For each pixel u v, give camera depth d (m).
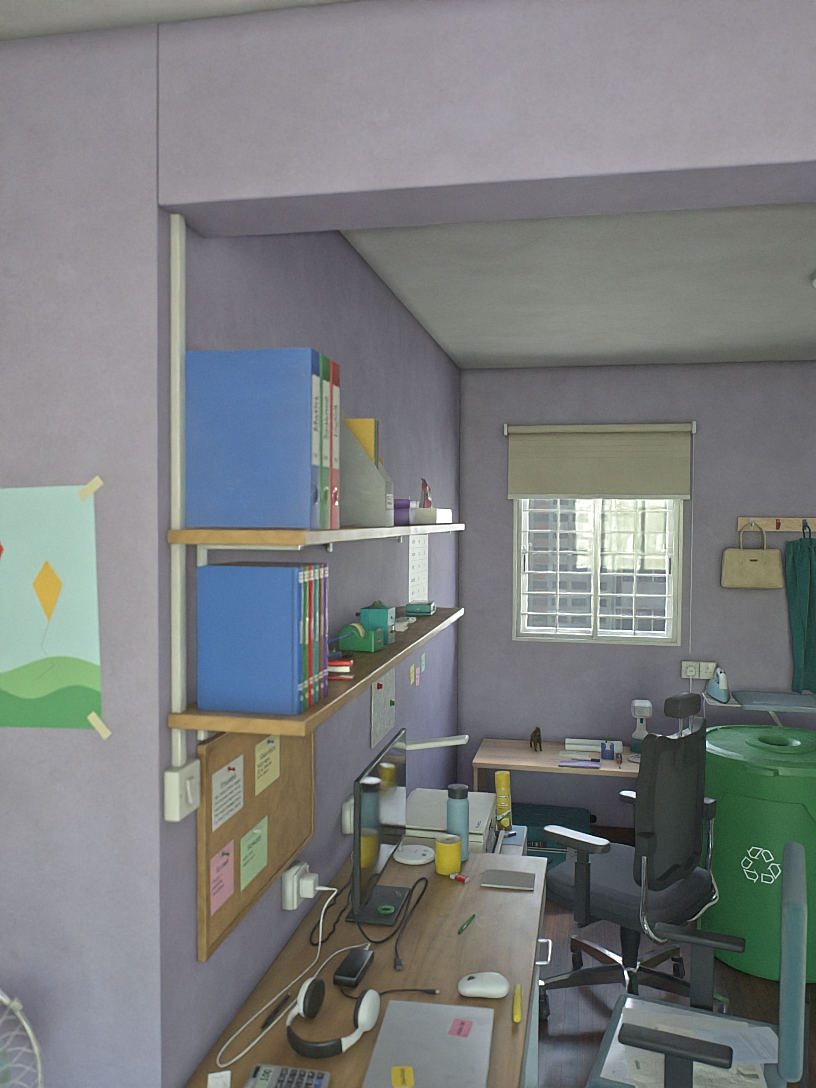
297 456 1.504
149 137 1.461
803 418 4.532
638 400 4.694
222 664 1.549
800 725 4.586
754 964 3.411
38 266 1.510
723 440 4.615
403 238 2.582
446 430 4.433
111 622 1.505
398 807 2.501
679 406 4.653
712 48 1.281
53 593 1.524
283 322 2.072
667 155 1.298
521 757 4.521
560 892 3.097
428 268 2.894
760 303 3.328
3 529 1.540
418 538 3.741
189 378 1.539
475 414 4.871
